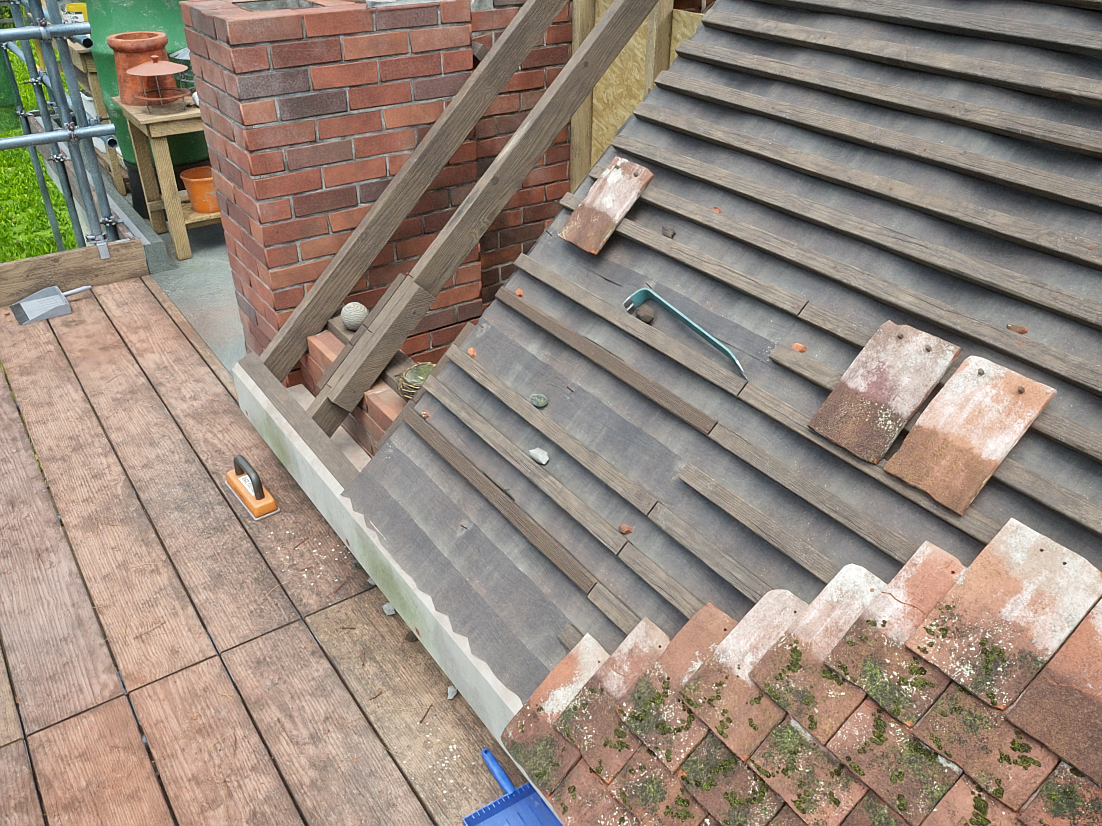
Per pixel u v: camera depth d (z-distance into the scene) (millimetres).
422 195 3004
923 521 1529
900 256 1775
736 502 1714
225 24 2541
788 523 1686
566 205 2364
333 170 2898
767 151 2046
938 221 1764
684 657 1604
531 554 1985
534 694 1745
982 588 1372
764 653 1524
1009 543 1394
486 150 3455
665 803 1494
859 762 1348
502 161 2656
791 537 1621
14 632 2462
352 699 2276
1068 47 1735
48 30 3831
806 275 1875
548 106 2659
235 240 3155
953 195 1769
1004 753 1254
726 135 2141
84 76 5903
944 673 1340
